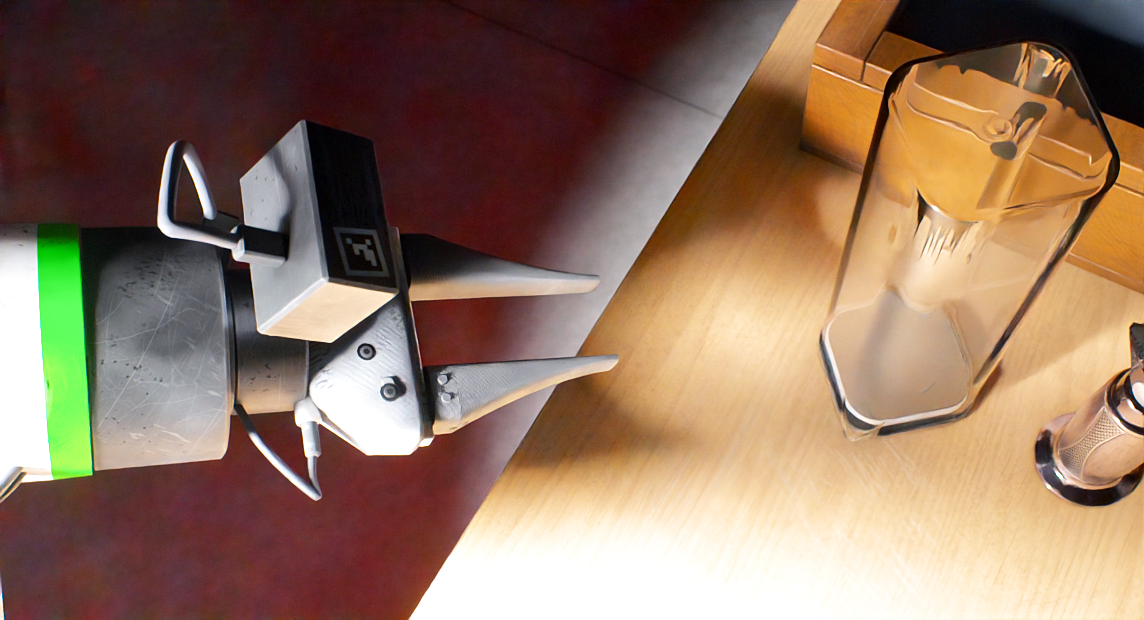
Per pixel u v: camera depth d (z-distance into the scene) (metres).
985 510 0.677
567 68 1.979
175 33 2.099
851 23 0.690
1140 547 0.660
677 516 0.694
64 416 0.410
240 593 1.644
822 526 0.683
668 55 1.970
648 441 0.716
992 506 0.678
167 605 1.647
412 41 2.037
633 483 0.705
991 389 0.708
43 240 0.422
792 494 0.693
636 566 0.683
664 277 0.763
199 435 0.440
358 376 0.475
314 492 0.462
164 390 0.423
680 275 0.762
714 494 0.697
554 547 0.693
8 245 0.415
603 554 0.688
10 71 2.099
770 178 0.787
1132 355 0.565
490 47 2.015
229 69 2.051
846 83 0.703
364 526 1.668
